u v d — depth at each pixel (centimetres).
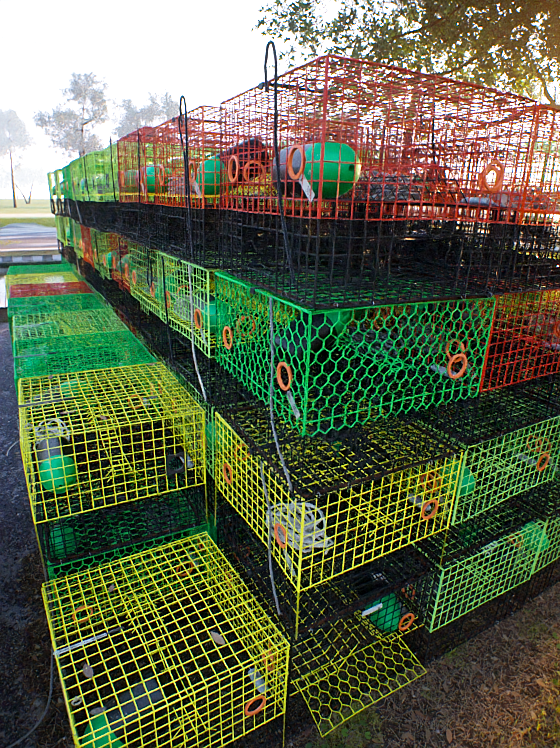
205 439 190.6
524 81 573.3
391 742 159.5
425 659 186.3
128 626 182.8
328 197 110.4
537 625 207.9
